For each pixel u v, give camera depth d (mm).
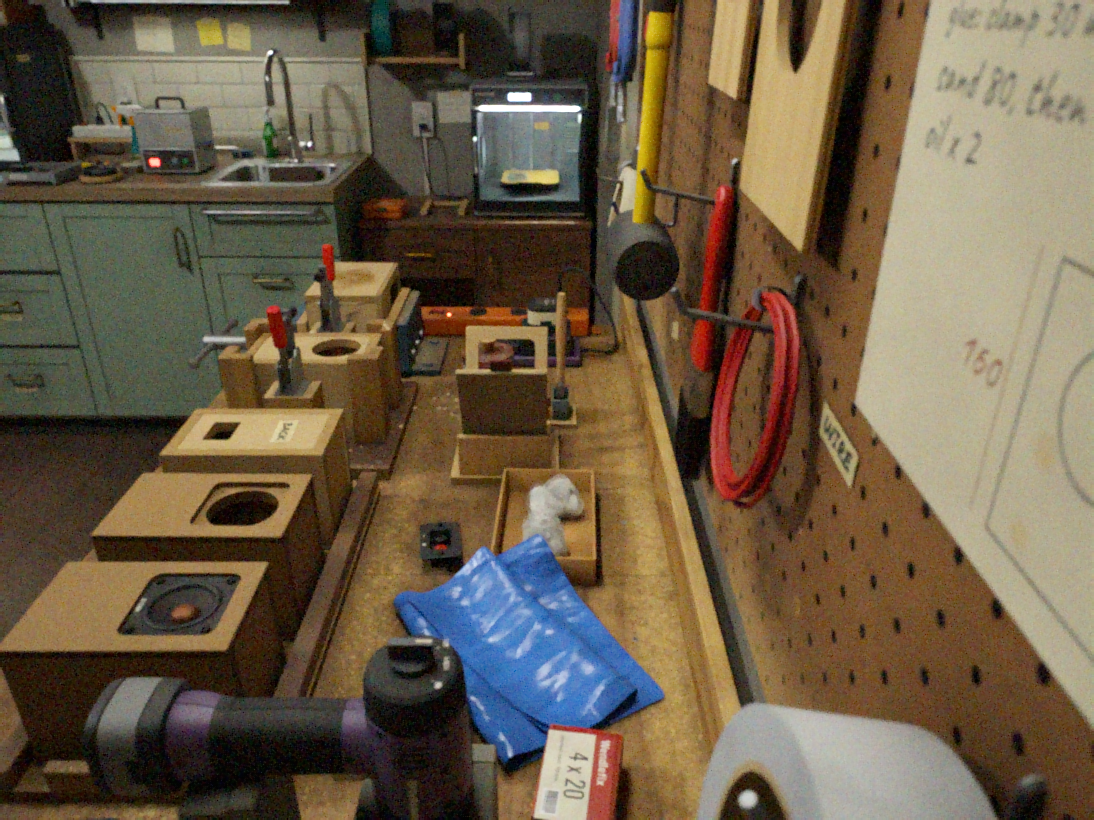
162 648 577
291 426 869
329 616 758
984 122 247
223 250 2570
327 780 629
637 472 1032
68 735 612
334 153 2968
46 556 2312
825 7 348
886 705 317
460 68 2857
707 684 651
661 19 632
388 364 1109
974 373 252
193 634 594
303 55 2839
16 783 608
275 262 2587
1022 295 226
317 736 454
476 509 957
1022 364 226
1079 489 202
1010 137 233
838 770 220
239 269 2597
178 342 2712
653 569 860
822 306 394
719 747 288
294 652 705
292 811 525
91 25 2798
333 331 1141
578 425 1142
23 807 607
